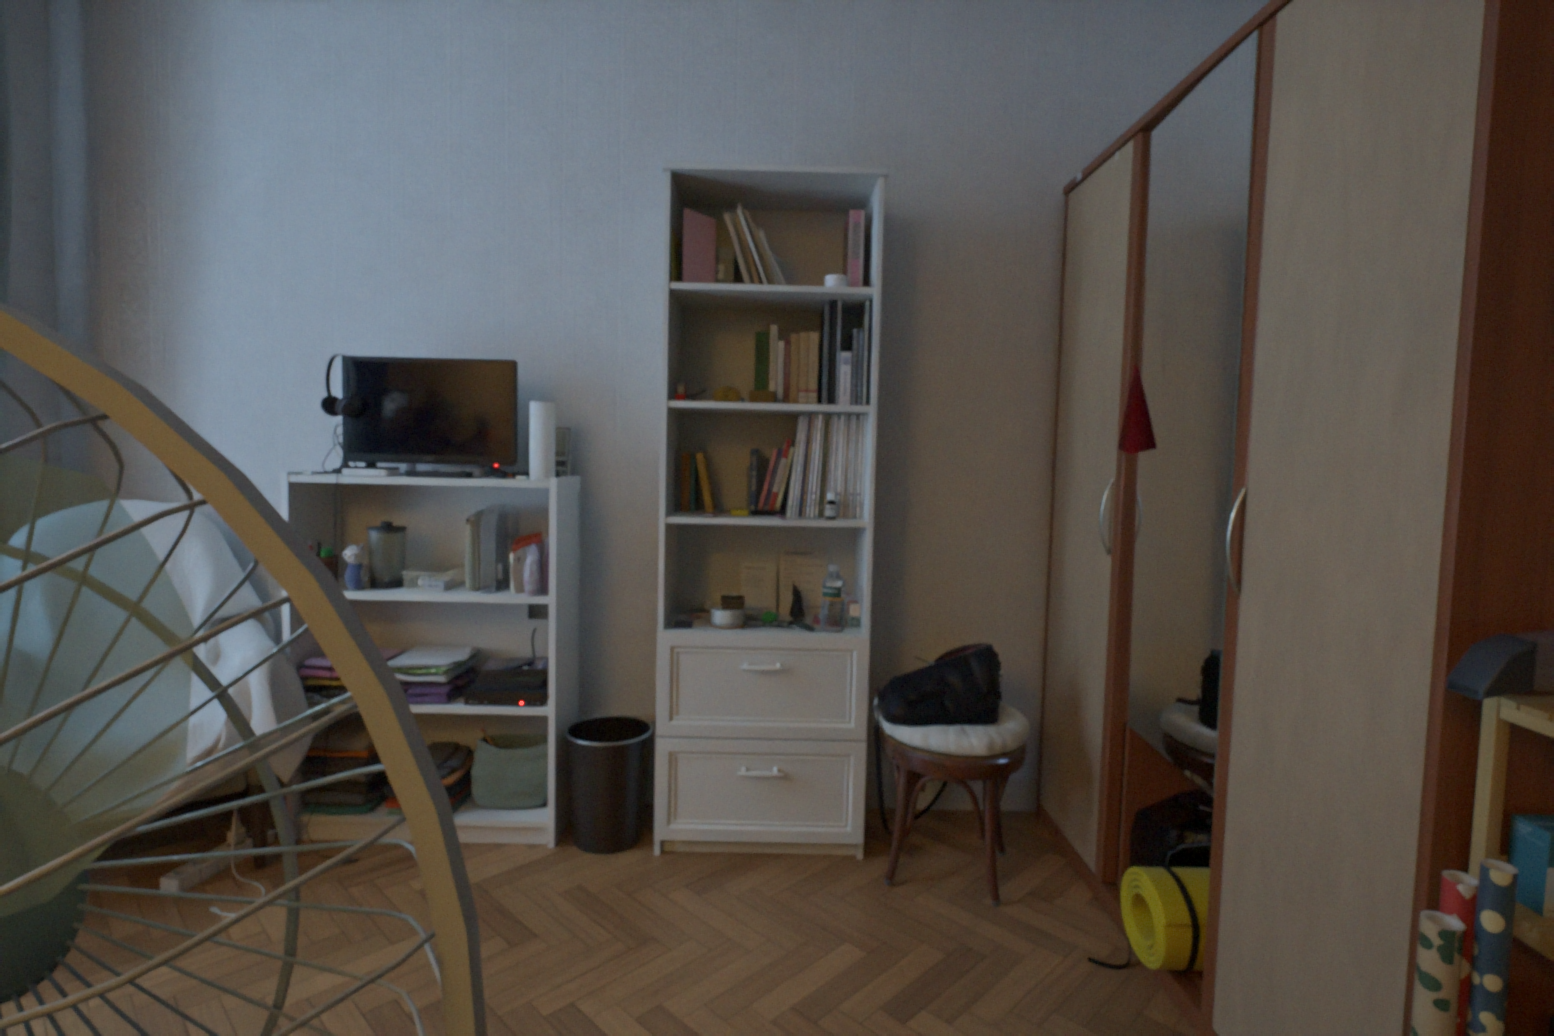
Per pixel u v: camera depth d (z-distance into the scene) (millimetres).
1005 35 2467
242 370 2516
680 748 2230
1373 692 1163
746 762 2242
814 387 2334
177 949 146
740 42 2462
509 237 2496
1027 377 2537
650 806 2581
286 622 2248
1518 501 1026
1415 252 1106
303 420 2528
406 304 2507
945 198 2498
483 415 2323
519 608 2529
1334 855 1234
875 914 2006
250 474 2538
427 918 1942
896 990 1723
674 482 2405
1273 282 1419
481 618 2530
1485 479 1024
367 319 2509
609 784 2240
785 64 2467
